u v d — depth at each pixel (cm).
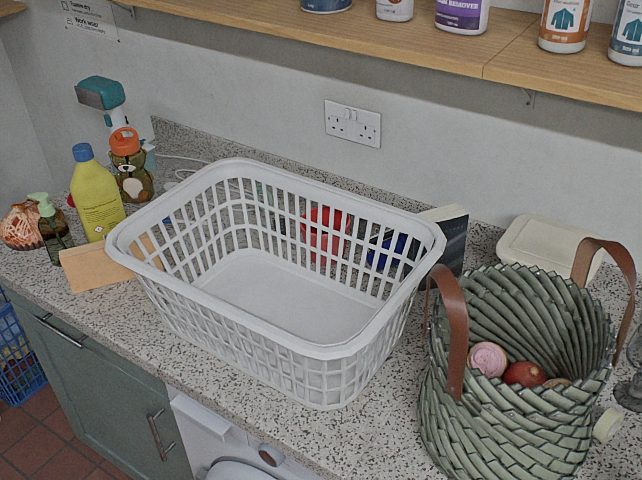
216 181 128.9
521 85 86.2
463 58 90.4
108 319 125.2
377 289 128.7
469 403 80.3
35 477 198.4
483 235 134.1
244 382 111.0
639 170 108.9
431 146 131.5
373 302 124.0
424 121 129.2
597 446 97.8
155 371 116.2
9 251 144.4
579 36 88.2
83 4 173.3
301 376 111.2
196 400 112.3
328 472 97.3
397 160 138.8
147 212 116.4
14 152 225.4
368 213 115.8
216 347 111.8
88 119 204.0
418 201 140.9
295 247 140.9
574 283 88.3
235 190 159.5
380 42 96.8
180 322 113.9
